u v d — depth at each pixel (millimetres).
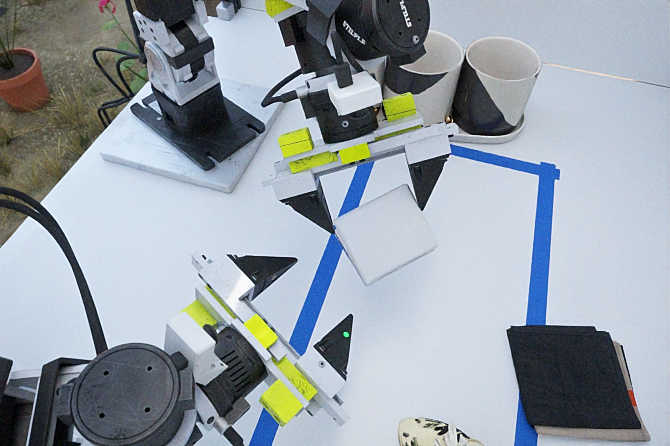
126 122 770
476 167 732
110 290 608
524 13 828
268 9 439
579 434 491
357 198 696
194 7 599
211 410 351
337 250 642
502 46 739
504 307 591
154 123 753
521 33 858
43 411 289
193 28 617
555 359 538
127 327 578
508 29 860
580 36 828
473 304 594
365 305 594
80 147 1931
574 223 668
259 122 753
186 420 311
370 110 436
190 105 686
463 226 665
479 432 504
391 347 561
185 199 697
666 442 497
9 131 2051
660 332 570
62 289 609
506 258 634
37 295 604
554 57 874
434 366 547
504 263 629
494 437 501
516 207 685
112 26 1561
